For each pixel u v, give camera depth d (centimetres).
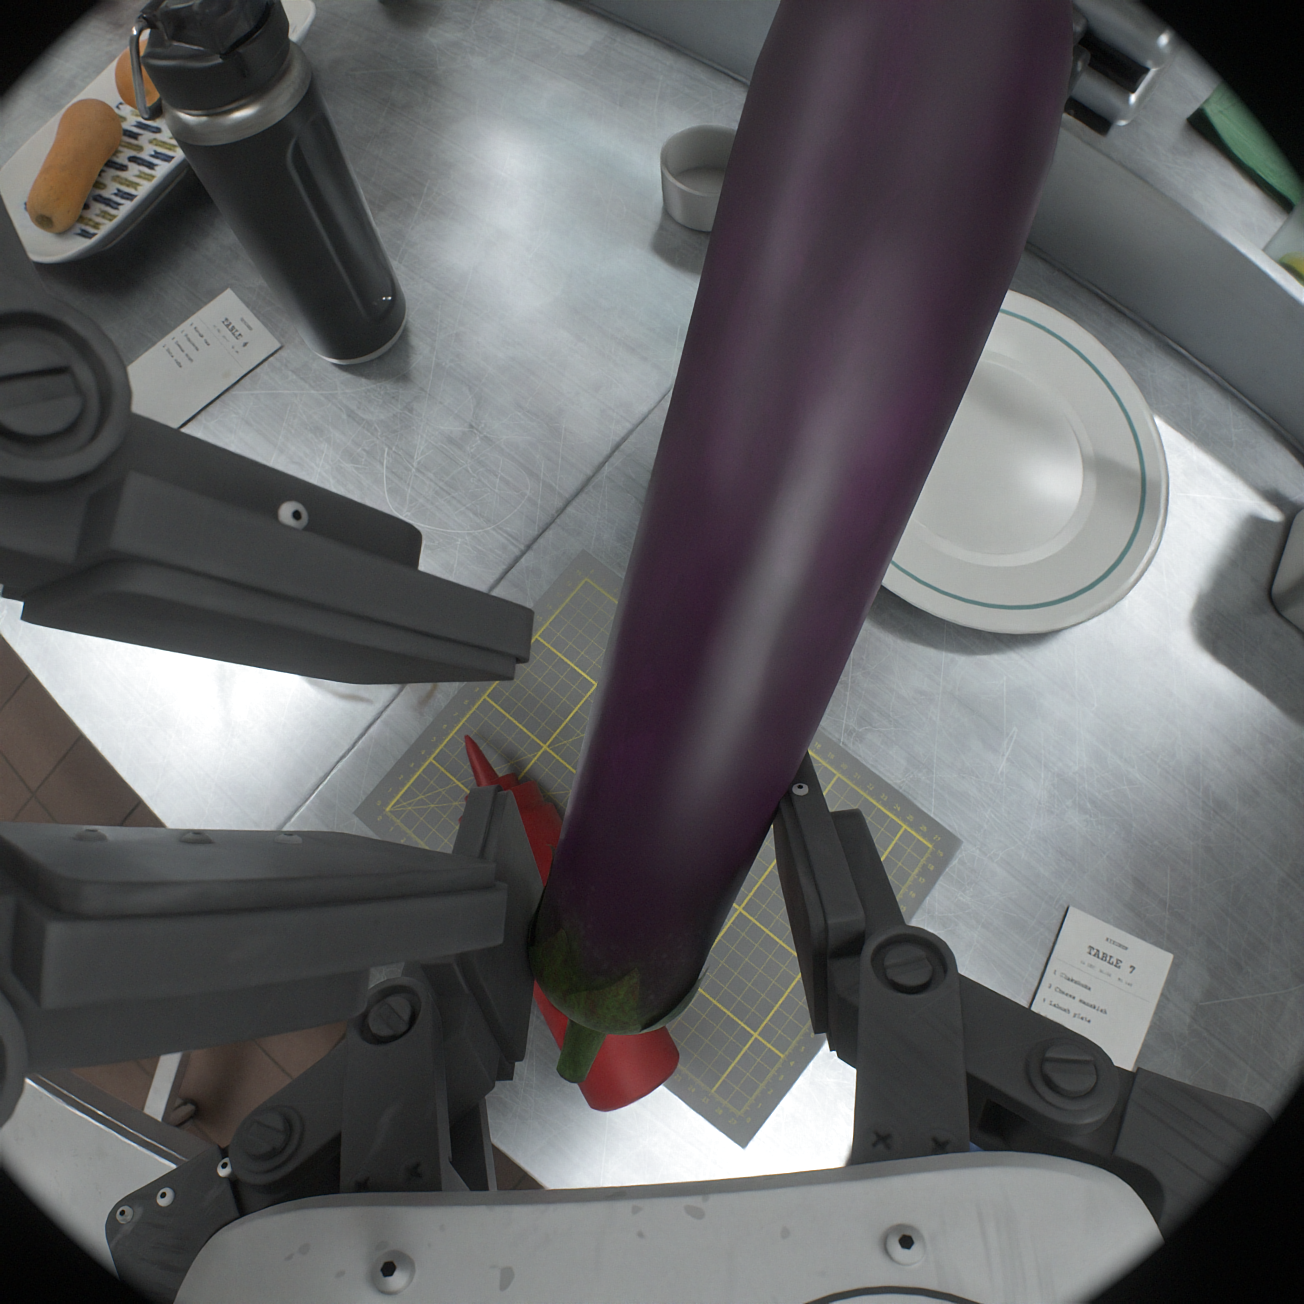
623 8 58.9
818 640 10.4
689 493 10.3
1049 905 40.9
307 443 49.0
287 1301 5.6
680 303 51.6
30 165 53.6
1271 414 48.9
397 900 5.5
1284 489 47.8
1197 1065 38.1
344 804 42.8
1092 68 53.1
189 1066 118.4
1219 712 43.7
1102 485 46.9
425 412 49.5
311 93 32.2
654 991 11.4
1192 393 49.8
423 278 52.4
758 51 54.6
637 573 11.1
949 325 9.2
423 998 9.4
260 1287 5.7
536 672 44.4
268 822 42.5
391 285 46.7
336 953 5.0
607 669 11.5
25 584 5.2
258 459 48.7
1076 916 40.5
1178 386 49.9
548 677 44.3
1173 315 49.1
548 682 44.2
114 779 131.6
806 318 9.2
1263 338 44.9
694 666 10.3
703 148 52.8
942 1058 7.5
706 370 10.1
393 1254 5.9
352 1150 7.6
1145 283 48.8
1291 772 42.5
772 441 9.6
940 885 41.3
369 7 61.3
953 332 9.3
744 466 9.8
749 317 9.6
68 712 44.3
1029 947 40.3
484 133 56.3
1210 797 42.3
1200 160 56.5
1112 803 42.3
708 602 10.2
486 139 56.1
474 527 47.3
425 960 9.7
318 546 5.2
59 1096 51.1
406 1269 5.7
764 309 9.4
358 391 50.0
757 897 40.9
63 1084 53.4
